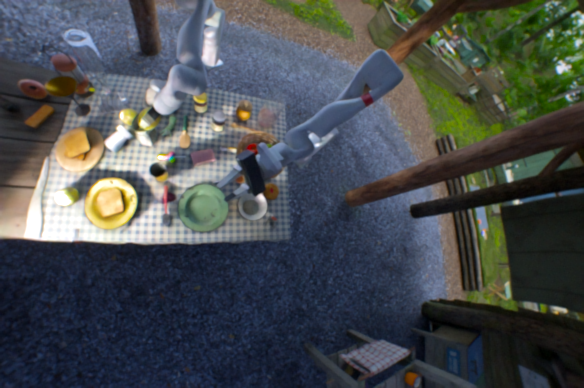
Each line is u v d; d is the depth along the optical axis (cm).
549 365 123.2
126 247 124.3
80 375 90.6
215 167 93.4
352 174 234.1
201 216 84.9
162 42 171.0
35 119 60.7
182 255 139.6
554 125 66.7
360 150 251.7
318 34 283.2
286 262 173.7
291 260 175.9
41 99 63.8
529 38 1185.1
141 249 130.1
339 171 226.5
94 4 146.3
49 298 93.6
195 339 128.2
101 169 71.0
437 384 170.7
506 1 106.2
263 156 49.6
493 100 564.5
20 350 83.8
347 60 296.0
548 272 135.1
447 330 194.9
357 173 238.7
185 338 125.3
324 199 207.8
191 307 133.2
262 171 52.2
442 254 282.0
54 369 87.8
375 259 218.2
